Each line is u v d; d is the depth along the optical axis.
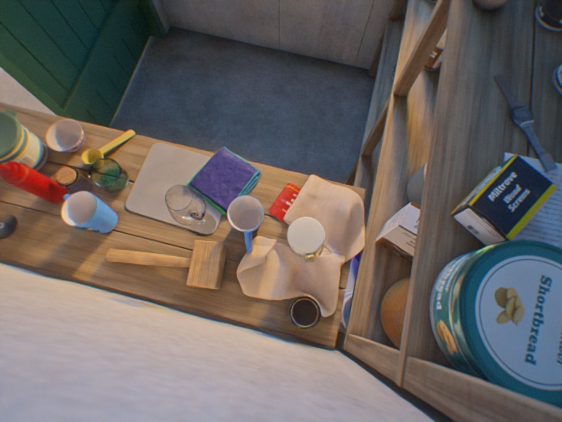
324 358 0.639
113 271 0.872
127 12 1.767
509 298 0.389
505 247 0.406
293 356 0.551
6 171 0.754
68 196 0.834
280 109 1.961
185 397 0.217
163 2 1.947
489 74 0.568
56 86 1.461
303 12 1.773
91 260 0.879
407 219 0.719
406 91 0.993
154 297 0.855
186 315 0.773
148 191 0.932
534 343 0.376
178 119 1.934
